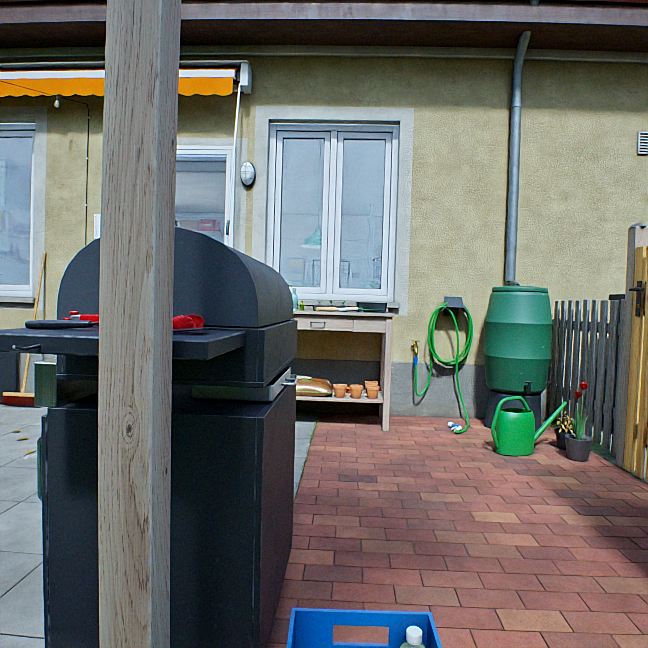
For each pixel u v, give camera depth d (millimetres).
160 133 580
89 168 4010
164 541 634
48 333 726
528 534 1904
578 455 2849
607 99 3804
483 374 3921
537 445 3188
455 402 3939
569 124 3825
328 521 1980
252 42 3841
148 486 585
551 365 3901
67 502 981
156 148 571
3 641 1203
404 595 1477
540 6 3417
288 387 1343
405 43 3788
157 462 604
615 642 1272
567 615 1389
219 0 3517
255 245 3972
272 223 4059
